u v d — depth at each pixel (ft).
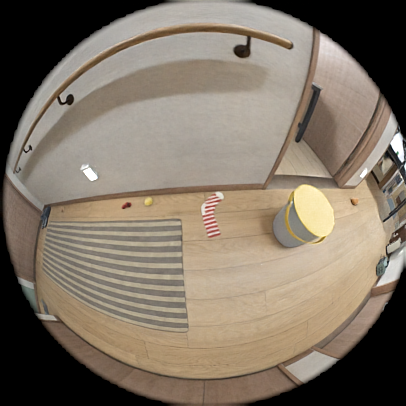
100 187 2.104
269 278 1.697
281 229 1.836
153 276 1.721
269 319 1.309
